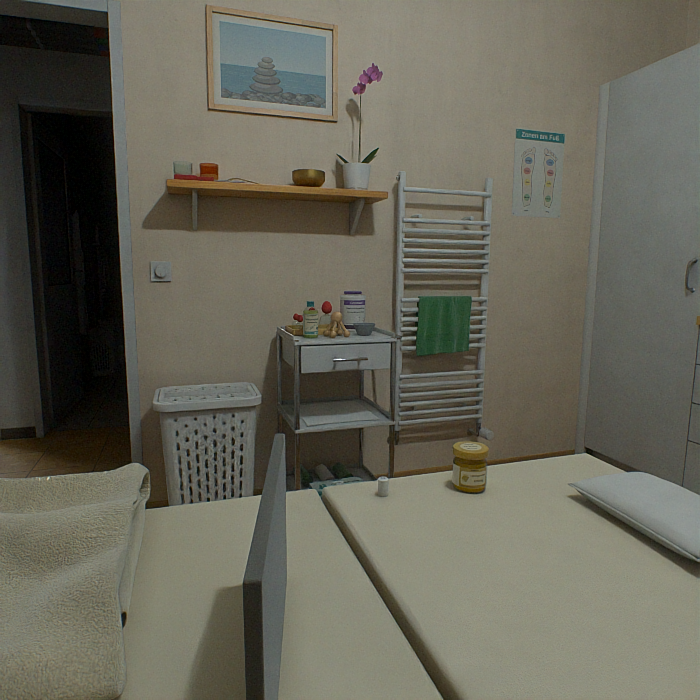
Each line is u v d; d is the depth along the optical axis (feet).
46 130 11.256
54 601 1.829
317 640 1.964
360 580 2.353
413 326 8.127
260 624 1.188
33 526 2.202
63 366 12.057
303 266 7.444
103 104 10.077
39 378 10.416
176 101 6.622
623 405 8.382
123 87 6.379
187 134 6.718
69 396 12.496
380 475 8.285
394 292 7.945
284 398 7.629
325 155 7.321
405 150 7.683
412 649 1.936
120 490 2.605
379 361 6.521
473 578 2.372
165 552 2.574
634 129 7.958
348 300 7.099
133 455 7.030
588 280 9.015
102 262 19.131
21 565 2.115
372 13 7.248
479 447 3.336
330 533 2.778
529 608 2.158
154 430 7.108
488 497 3.236
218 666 1.827
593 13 8.366
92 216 19.338
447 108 7.799
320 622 2.066
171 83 6.574
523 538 2.734
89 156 19.121
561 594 2.253
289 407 7.335
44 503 2.559
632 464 8.251
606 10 8.435
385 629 2.027
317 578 2.366
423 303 7.731
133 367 6.874
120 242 6.614
